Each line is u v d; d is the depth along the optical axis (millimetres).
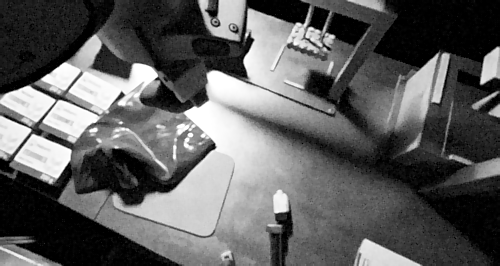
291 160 636
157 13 170
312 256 561
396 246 569
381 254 559
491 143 512
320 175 624
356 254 563
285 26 785
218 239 571
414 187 615
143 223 582
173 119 652
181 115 654
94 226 1380
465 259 562
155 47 196
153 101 329
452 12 1929
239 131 662
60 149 609
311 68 722
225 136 657
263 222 585
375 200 604
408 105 634
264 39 757
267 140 654
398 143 601
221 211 592
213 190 605
